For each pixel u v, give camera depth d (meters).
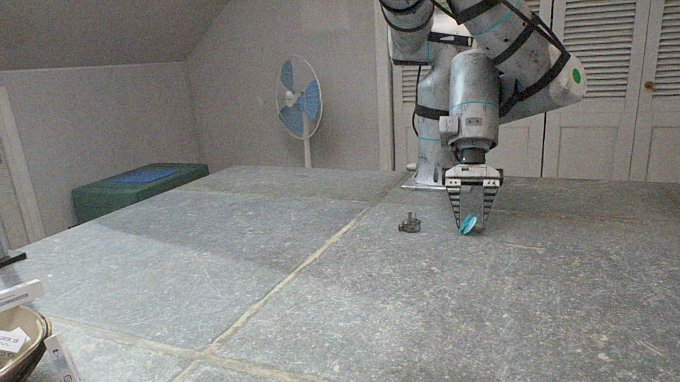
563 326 0.595
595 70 2.097
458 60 0.943
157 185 2.114
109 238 1.009
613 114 2.115
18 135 1.930
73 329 0.659
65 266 0.876
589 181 1.202
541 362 0.530
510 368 0.524
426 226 0.963
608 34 2.036
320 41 2.490
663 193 1.075
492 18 0.809
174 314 0.682
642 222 0.914
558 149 2.245
